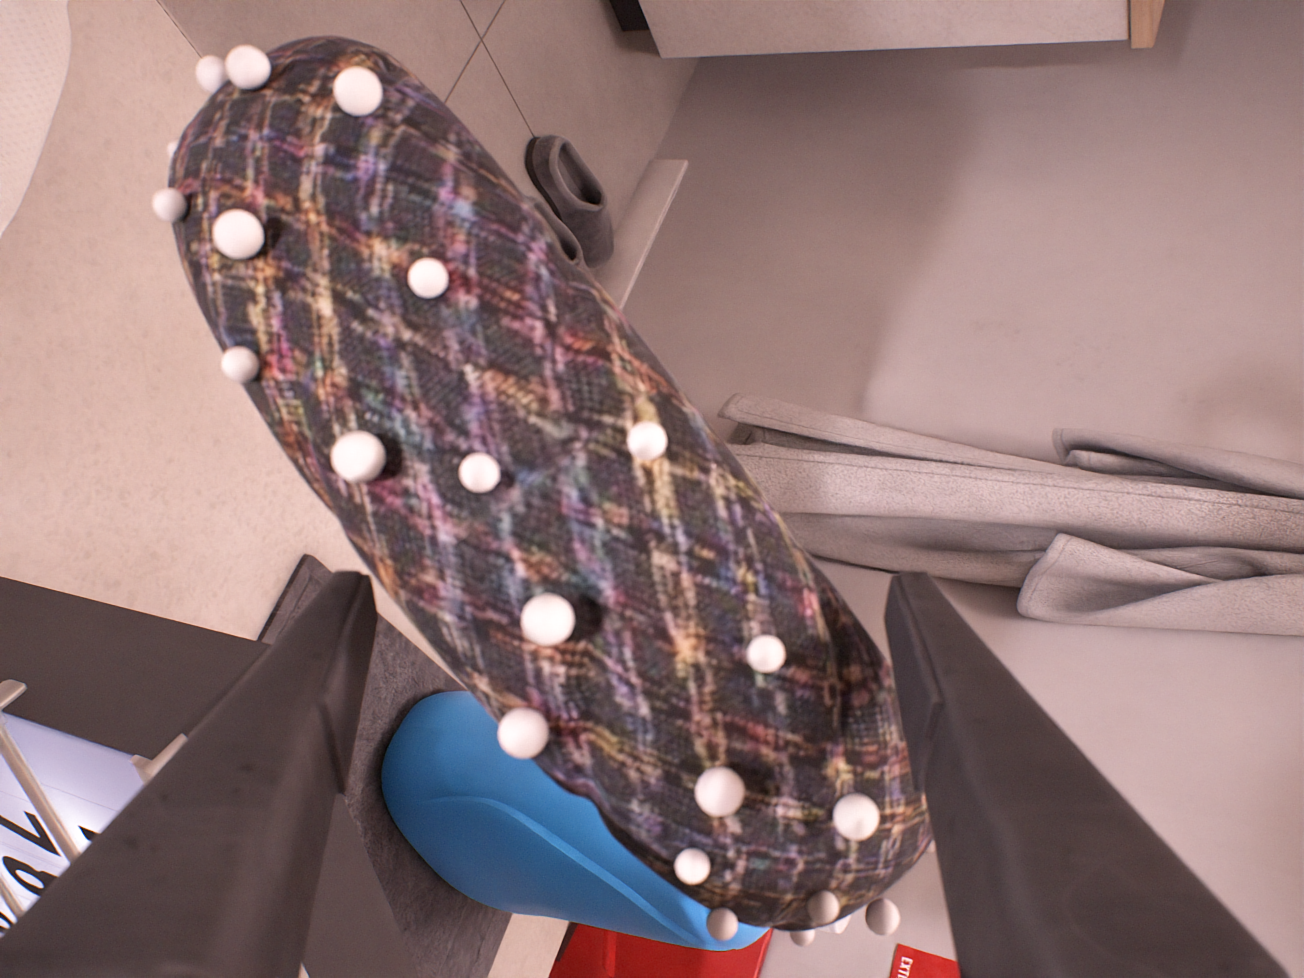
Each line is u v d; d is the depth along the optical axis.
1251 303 1.677
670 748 0.145
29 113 0.439
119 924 0.108
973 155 2.000
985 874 0.121
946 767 0.136
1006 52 2.103
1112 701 1.450
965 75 2.107
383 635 0.759
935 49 2.168
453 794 0.730
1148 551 1.421
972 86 2.086
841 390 1.832
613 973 1.355
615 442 0.139
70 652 0.390
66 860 0.420
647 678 0.141
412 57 1.646
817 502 1.550
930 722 0.141
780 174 2.129
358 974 0.432
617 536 0.138
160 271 0.582
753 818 0.153
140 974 0.103
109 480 0.571
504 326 0.140
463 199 0.147
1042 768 0.128
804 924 0.184
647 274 2.106
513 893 0.768
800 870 0.163
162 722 0.353
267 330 0.147
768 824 0.154
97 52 0.541
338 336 0.142
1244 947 0.107
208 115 0.173
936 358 1.805
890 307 1.886
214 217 0.156
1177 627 1.411
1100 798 0.124
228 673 0.368
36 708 0.368
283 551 0.678
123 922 0.108
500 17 1.805
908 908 1.401
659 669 0.141
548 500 0.138
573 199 1.940
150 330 0.580
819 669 0.150
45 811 0.392
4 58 0.423
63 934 0.107
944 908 1.388
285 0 1.437
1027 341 1.767
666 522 0.140
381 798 0.778
